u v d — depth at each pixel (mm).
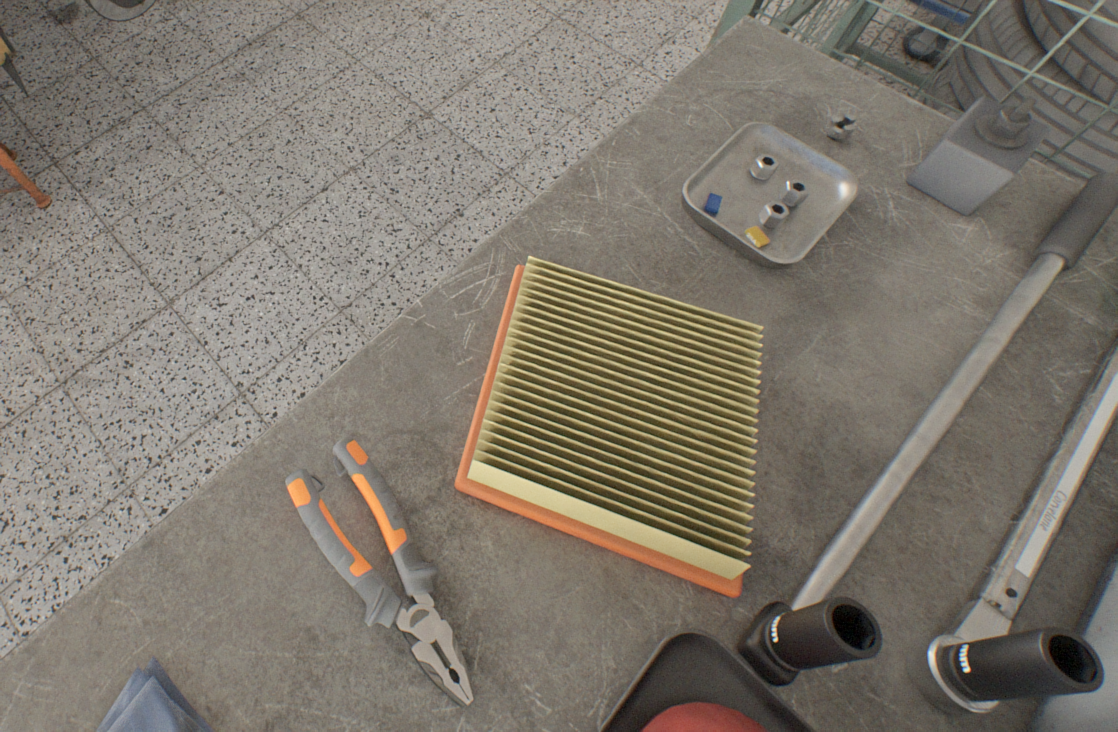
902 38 2049
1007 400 560
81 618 504
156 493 1419
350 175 1858
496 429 532
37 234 1800
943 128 719
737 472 506
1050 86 1201
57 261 1750
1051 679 375
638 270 643
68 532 1385
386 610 479
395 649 484
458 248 1714
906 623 479
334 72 2082
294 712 466
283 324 1621
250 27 2217
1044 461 516
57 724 469
